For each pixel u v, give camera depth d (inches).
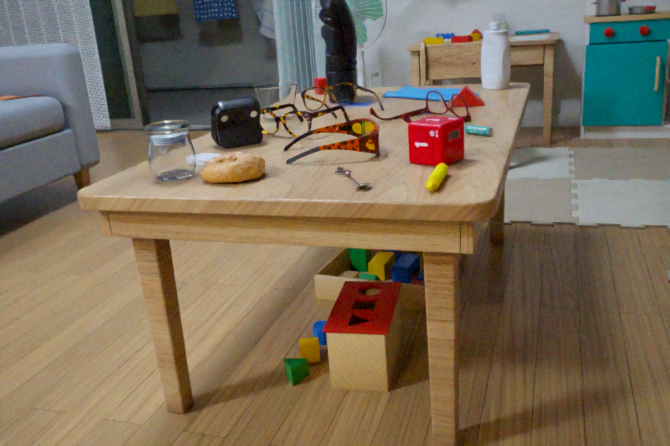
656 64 100.17
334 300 57.51
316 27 111.98
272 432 40.73
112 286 64.63
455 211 30.33
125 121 149.23
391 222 32.68
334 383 44.53
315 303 57.48
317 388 44.94
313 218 33.99
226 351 50.72
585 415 39.92
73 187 103.70
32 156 85.22
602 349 46.80
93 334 55.18
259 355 49.75
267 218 34.85
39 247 77.49
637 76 101.56
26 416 44.48
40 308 61.02
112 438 41.42
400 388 44.16
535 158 97.19
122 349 52.32
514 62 102.96
